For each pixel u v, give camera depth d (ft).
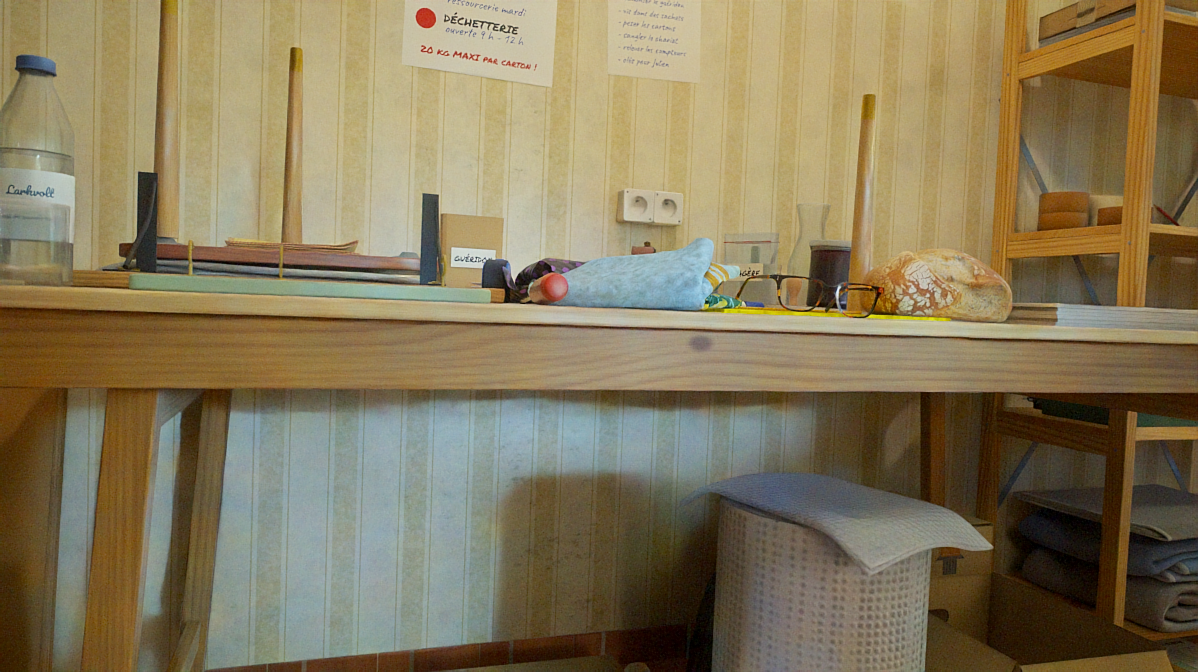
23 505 4.234
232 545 4.881
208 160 4.733
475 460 5.326
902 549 3.248
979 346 3.350
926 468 6.097
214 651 4.879
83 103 4.519
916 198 6.333
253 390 4.874
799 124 5.969
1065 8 6.053
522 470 5.431
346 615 5.114
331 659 5.073
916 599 3.585
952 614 4.951
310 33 4.874
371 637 5.170
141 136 4.617
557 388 2.780
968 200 6.493
